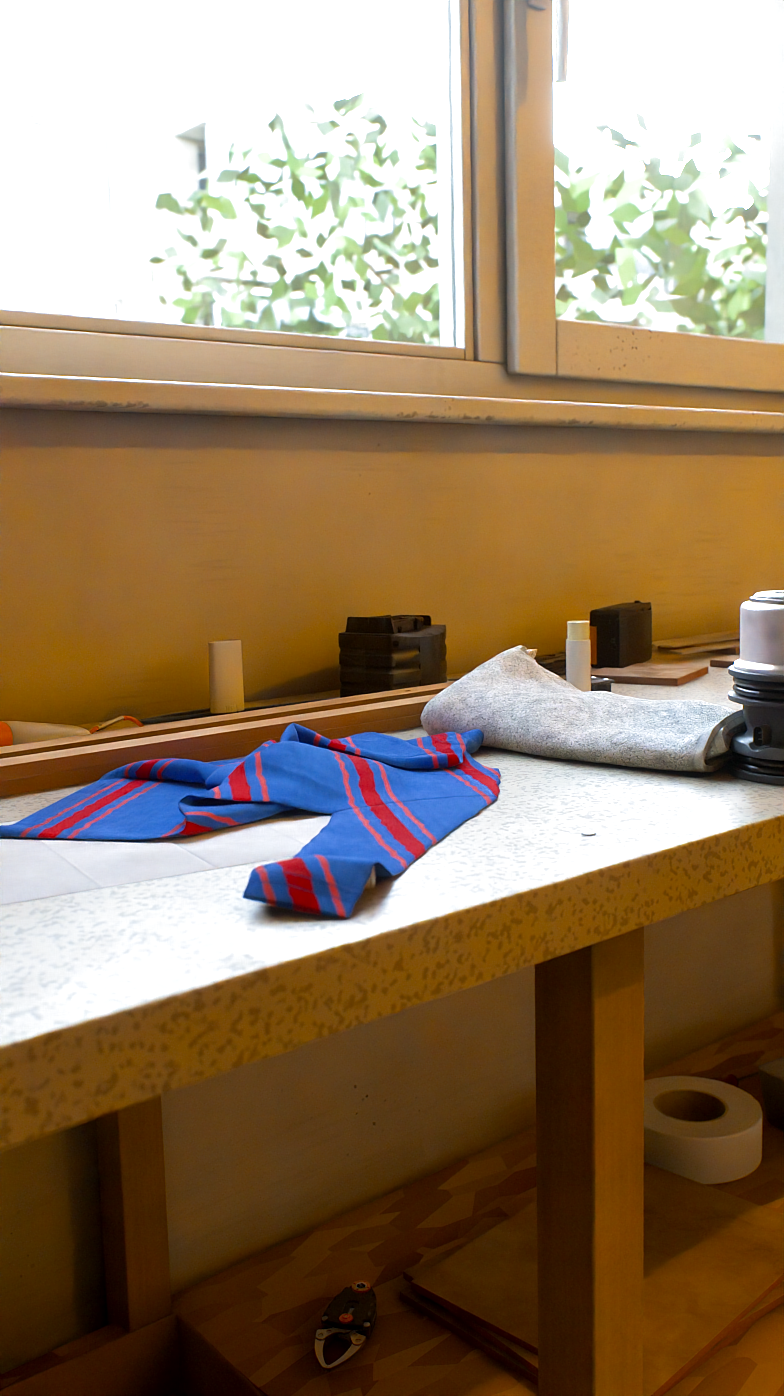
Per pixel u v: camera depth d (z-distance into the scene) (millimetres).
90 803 812
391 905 596
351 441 1317
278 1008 524
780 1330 1156
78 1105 469
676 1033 1768
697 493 1691
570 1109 719
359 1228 1337
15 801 834
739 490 1750
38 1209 1165
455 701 998
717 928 1808
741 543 1764
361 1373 1112
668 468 1648
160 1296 1191
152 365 1258
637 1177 736
